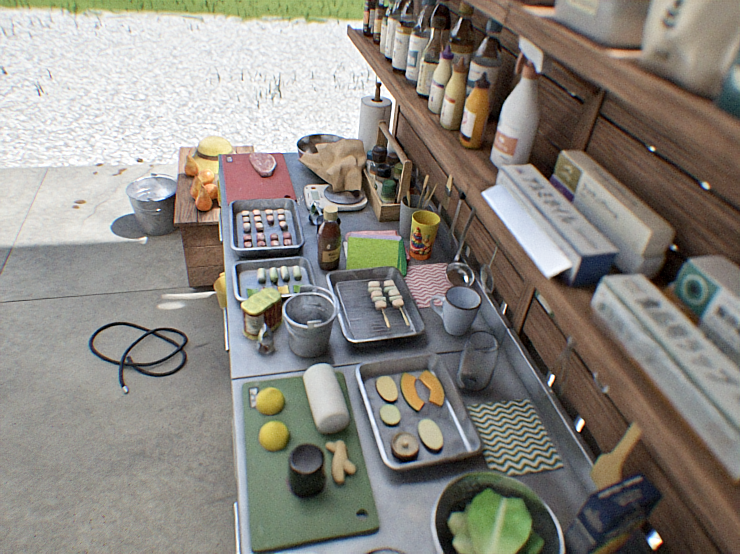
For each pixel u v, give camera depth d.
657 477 0.883
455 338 1.331
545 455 1.081
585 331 0.699
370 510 0.950
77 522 1.733
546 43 0.731
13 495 1.783
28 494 1.790
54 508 1.762
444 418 1.132
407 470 1.032
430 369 1.234
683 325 0.647
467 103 1.108
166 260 2.834
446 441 1.087
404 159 1.644
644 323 0.644
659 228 0.768
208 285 2.697
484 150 1.139
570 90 1.021
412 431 1.099
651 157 0.840
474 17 1.374
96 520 1.743
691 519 0.821
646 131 0.846
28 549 1.656
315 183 1.885
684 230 0.790
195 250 2.496
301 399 1.127
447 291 1.308
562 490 1.028
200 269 2.567
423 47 1.348
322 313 1.271
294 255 1.542
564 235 0.786
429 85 1.322
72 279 2.650
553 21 0.796
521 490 0.933
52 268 2.702
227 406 2.139
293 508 0.940
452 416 1.137
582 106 0.982
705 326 0.686
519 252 0.847
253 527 0.908
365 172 1.855
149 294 2.615
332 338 1.293
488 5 0.877
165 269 2.775
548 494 1.019
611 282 0.704
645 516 0.833
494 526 0.885
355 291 1.434
